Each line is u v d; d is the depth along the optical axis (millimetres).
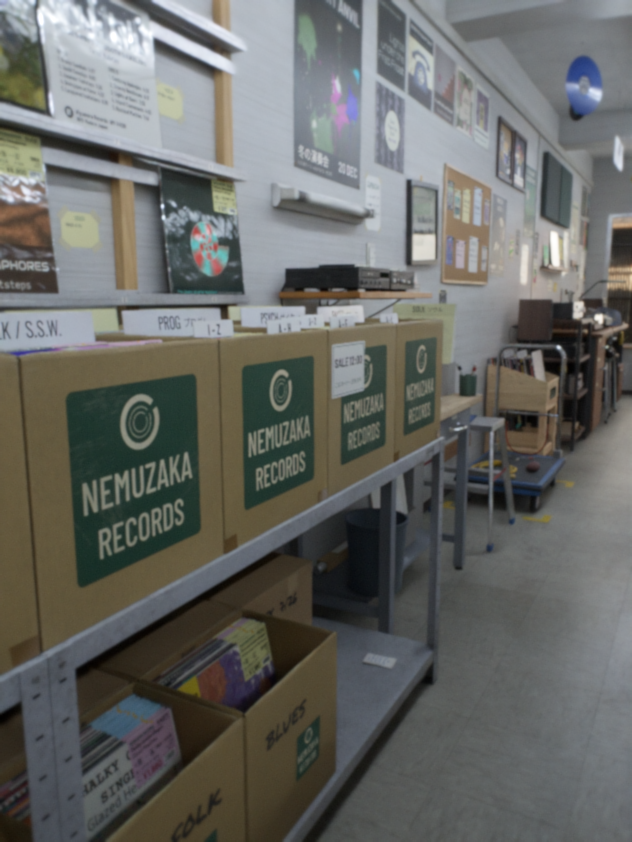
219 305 1988
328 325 1689
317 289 2428
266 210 2159
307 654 1513
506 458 3438
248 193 2067
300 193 2179
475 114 3939
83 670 1318
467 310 4136
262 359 1123
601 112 5920
